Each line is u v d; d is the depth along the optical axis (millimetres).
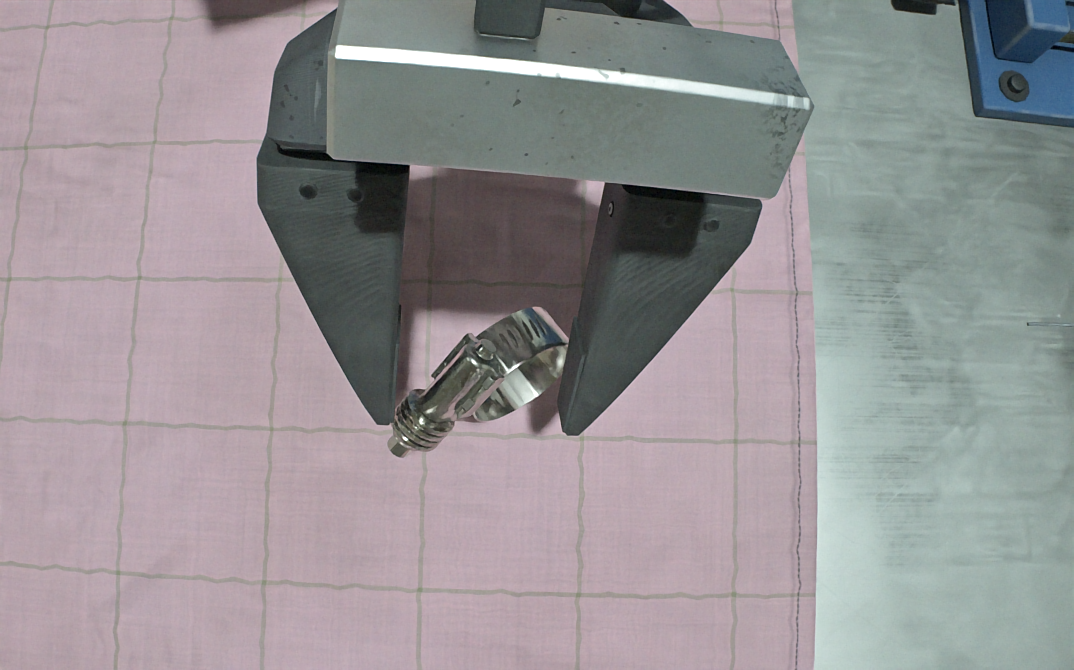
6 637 409
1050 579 413
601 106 161
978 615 411
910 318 431
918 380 427
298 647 409
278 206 233
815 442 422
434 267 433
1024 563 415
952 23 454
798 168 441
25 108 446
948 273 435
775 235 436
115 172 440
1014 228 438
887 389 426
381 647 409
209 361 427
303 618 411
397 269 250
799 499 418
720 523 417
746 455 421
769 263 434
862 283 434
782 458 421
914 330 430
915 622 411
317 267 247
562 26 166
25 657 408
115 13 453
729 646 409
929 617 411
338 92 158
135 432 423
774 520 417
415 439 292
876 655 409
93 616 411
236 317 430
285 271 433
